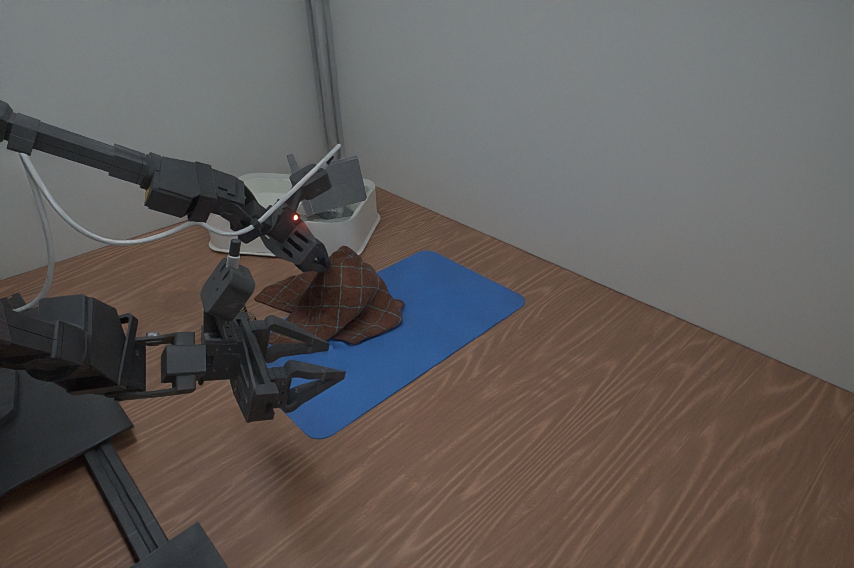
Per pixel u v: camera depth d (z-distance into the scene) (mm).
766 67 676
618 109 835
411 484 642
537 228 1049
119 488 617
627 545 576
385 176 1343
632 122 827
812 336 764
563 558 565
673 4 723
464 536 587
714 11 693
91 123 1037
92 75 1008
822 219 698
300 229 782
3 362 367
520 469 658
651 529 591
